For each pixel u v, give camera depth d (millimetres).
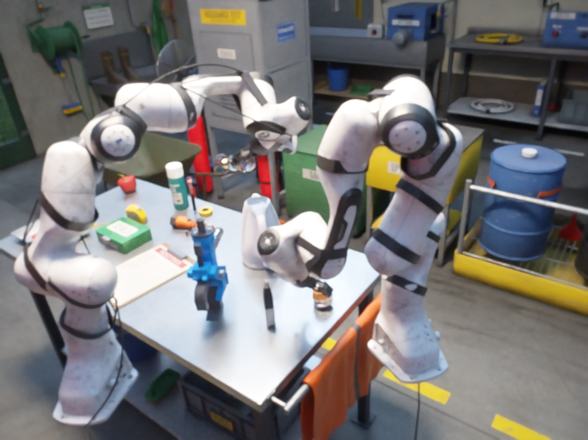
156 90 1093
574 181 3833
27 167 4735
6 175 4584
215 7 3052
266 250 1127
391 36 5054
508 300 2626
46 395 2218
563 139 4623
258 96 1239
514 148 2650
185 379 1768
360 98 5633
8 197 4144
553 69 4290
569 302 2500
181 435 1744
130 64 5332
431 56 5046
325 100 6222
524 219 2530
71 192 1020
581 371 2173
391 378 2199
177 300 1515
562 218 3344
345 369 1339
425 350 1184
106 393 1160
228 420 1672
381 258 1054
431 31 4881
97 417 1132
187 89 1128
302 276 1229
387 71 5903
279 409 1624
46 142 5039
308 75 3447
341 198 1008
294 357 1278
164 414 1828
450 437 1922
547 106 4460
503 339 2374
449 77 4876
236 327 1392
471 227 3308
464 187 2850
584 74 4685
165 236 1865
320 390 1254
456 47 4686
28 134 4832
